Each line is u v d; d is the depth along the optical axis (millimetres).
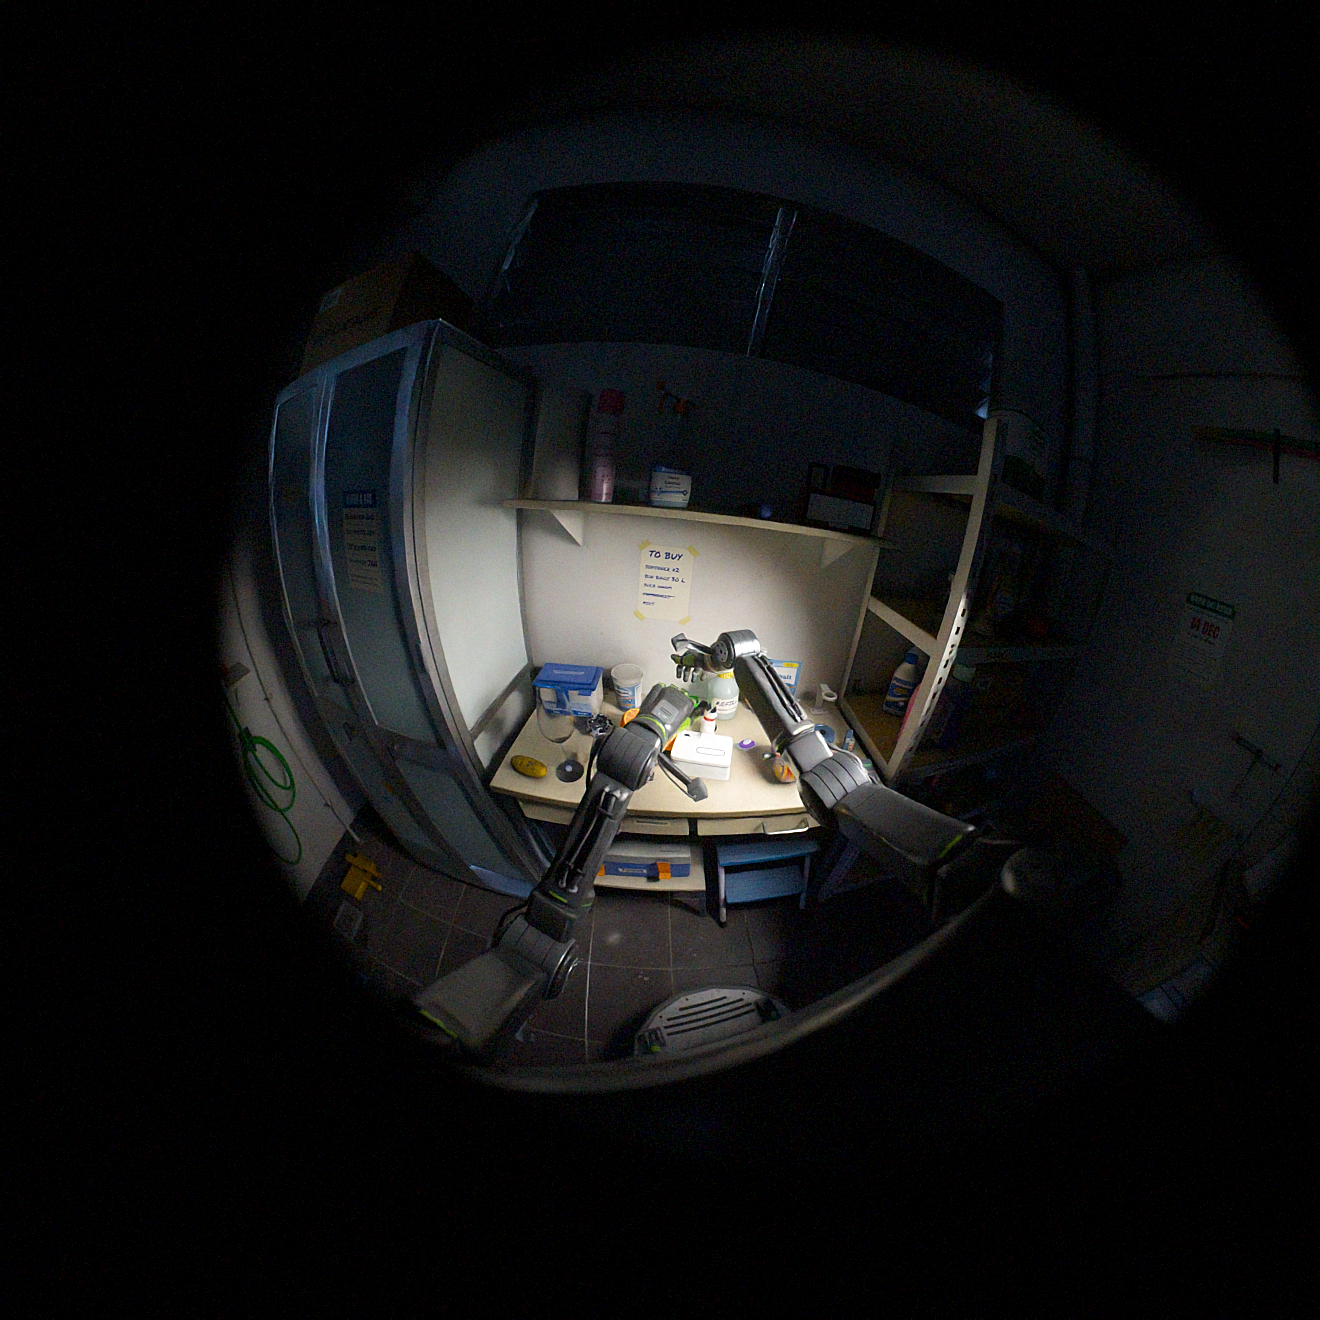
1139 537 774
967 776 1181
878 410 822
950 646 620
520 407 541
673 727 445
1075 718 1004
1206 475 453
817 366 803
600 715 737
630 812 539
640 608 852
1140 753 670
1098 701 911
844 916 922
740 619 936
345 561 238
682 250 572
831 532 642
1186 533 570
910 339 814
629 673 816
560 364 580
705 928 806
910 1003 51
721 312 684
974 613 966
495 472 517
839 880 913
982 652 659
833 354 753
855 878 1009
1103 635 932
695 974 618
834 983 637
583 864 231
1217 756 359
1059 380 911
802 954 752
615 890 854
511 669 674
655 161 352
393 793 387
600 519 751
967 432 904
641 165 348
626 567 809
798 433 800
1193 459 493
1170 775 519
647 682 930
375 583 280
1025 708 1022
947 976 59
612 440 539
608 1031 321
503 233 323
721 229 562
